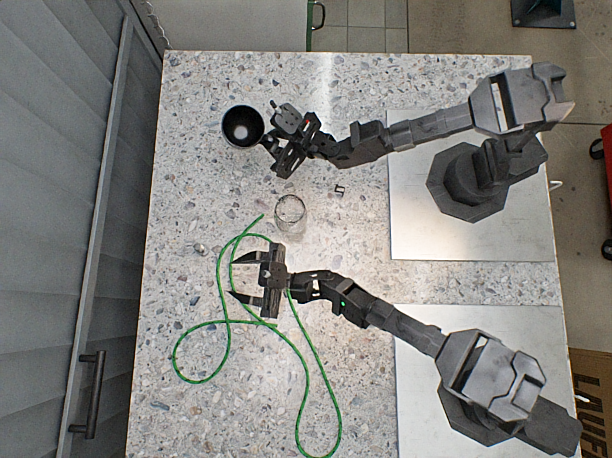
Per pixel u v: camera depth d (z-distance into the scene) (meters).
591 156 1.902
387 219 0.997
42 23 0.809
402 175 1.010
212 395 0.908
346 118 1.055
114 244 1.159
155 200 1.005
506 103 0.598
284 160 0.821
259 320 0.931
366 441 0.889
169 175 1.019
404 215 0.987
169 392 0.909
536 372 0.521
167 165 1.025
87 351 1.033
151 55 1.323
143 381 0.913
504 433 0.807
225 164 1.026
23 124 0.766
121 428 1.256
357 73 1.084
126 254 1.242
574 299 1.776
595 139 1.886
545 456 0.873
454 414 0.882
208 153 1.032
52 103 0.851
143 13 1.246
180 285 0.960
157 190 1.010
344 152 0.712
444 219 0.986
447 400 0.888
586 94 1.991
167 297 0.954
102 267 1.094
